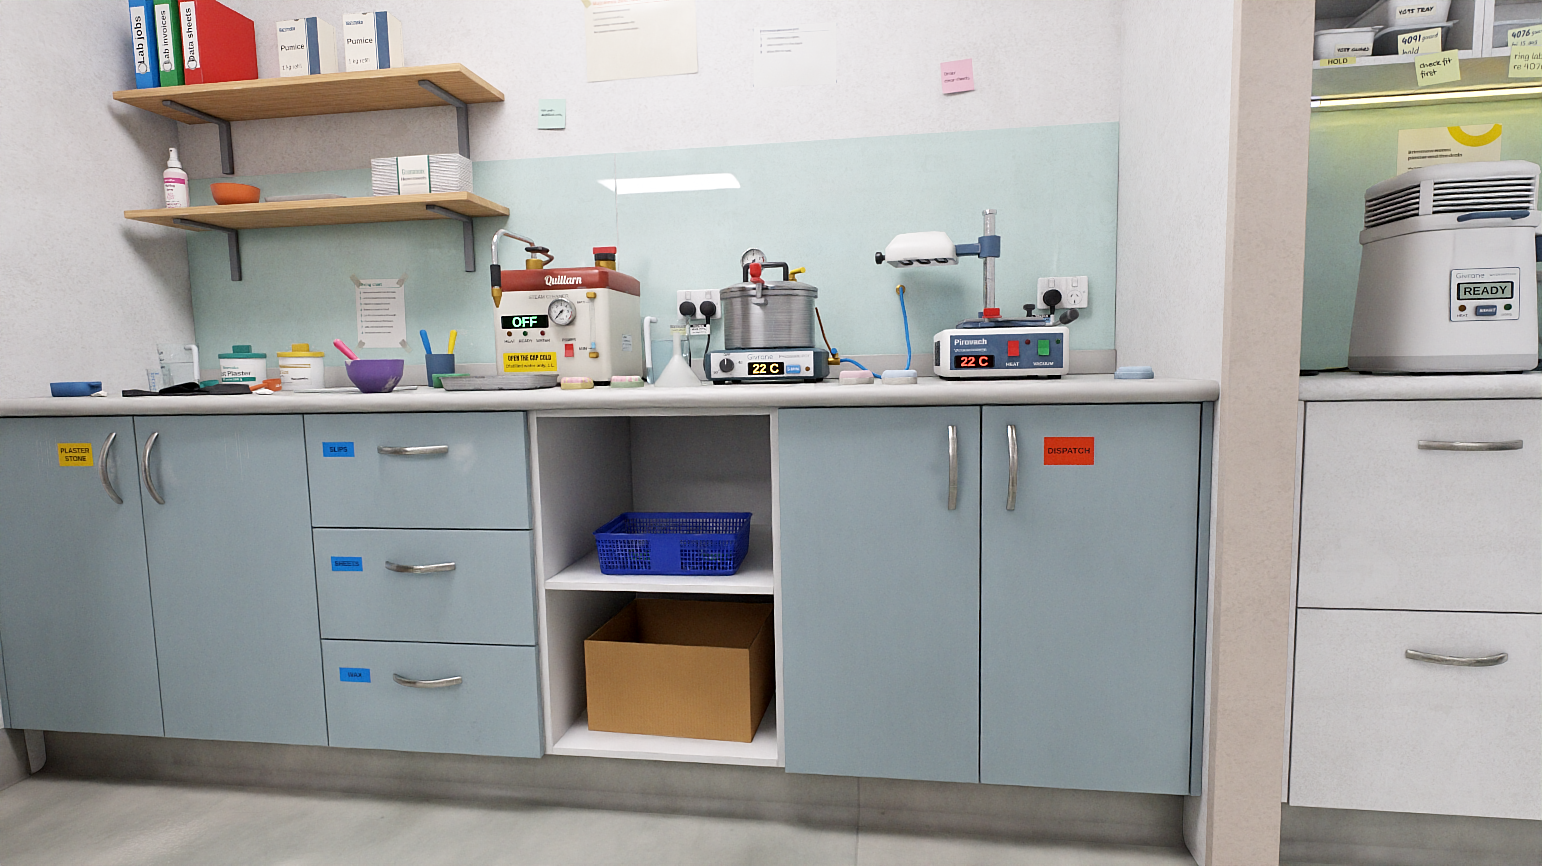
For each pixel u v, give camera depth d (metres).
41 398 1.729
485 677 1.587
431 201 1.900
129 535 1.678
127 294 2.074
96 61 1.997
